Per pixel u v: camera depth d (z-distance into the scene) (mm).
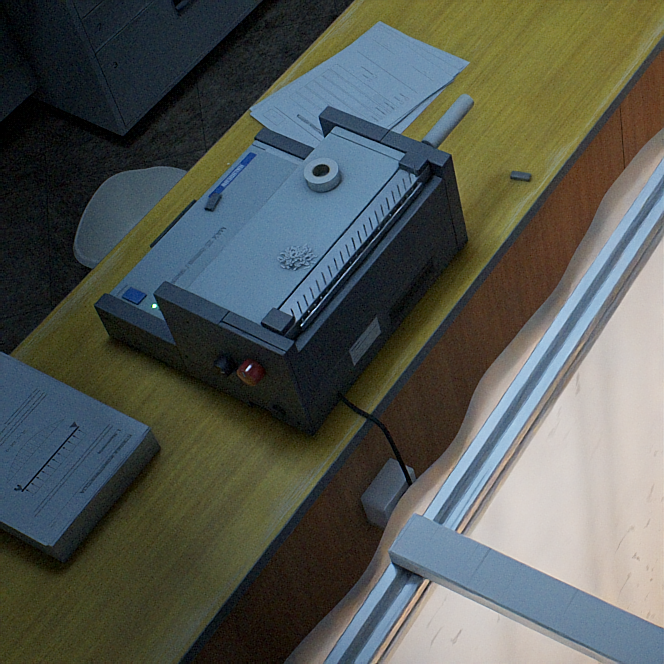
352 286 2209
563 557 1528
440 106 2697
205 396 2318
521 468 1350
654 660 1033
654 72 2842
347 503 2342
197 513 2186
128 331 2336
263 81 4061
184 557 2141
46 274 3663
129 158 3900
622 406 1582
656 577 1905
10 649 2063
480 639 1378
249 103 4010
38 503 2143
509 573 1080
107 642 2063
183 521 2179
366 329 2287
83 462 2184
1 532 2181
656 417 1673
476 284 2449
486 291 2522
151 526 2176
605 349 1464
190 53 3969
